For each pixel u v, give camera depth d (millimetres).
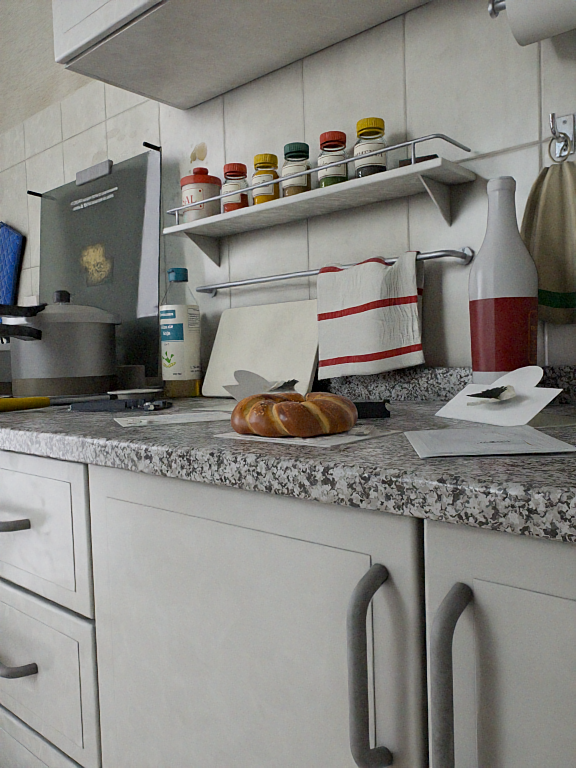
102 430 666
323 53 1040
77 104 1539
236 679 524
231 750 533
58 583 716
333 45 1026
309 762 474
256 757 513
